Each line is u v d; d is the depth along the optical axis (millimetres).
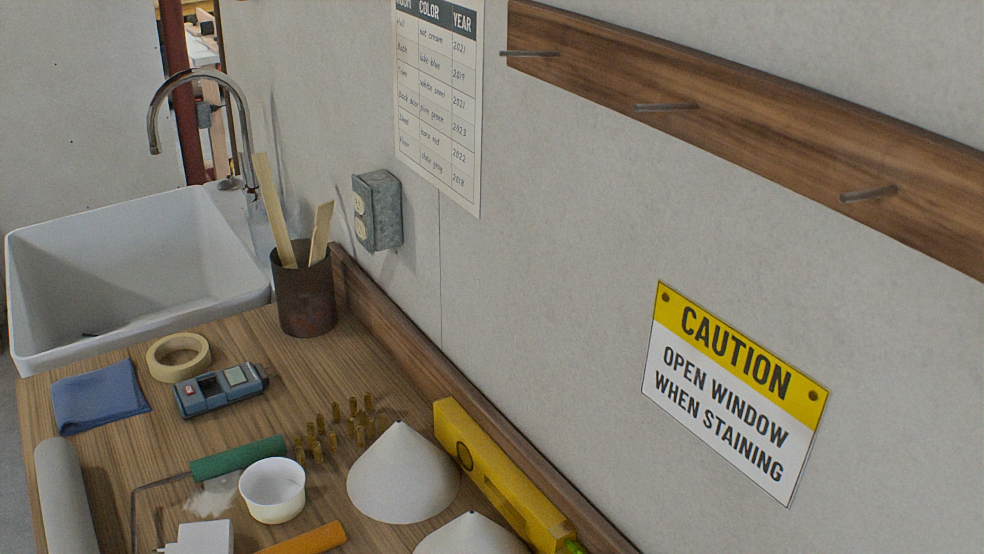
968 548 417
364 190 1011
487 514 903
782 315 518
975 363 393
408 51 908
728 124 492
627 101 573
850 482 495
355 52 1053
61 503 811
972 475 407
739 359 564
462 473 965
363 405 1081
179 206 1755
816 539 534
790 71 459
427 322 1078
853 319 465
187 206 1767
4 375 2404
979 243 358
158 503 897
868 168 408
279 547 814
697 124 517
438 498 908
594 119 644
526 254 798
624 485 748
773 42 464
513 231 809
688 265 590
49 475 850
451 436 972
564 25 613
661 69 532
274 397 1091
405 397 1098
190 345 1184
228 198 1695
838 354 482
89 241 1659
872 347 456
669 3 533
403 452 896
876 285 443
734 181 526
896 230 401
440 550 789
